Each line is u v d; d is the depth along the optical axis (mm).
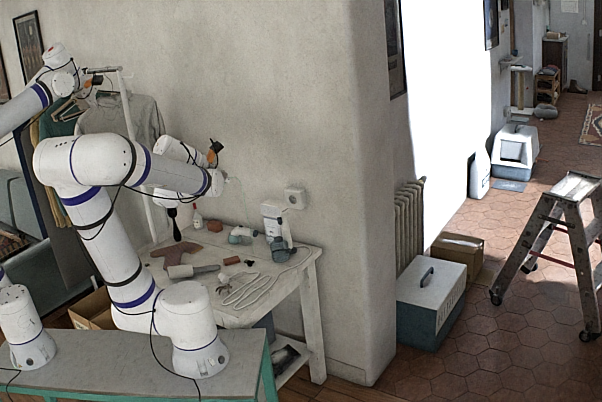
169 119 2447
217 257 2191
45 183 1254
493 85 4610
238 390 1524
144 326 1565
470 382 2311
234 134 2231
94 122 2070
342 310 2279
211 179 1712
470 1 3731
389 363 2529
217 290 1947
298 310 2453
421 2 2904
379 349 2379
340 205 2047
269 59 1958
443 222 3821
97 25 2505
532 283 2992
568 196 2369
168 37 2230
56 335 1854
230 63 2081
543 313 2701
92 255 1406
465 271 2764
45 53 1761
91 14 2501
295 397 2379
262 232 2377
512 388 2220
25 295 1628
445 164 3655
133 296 1500
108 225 1361
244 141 2212
